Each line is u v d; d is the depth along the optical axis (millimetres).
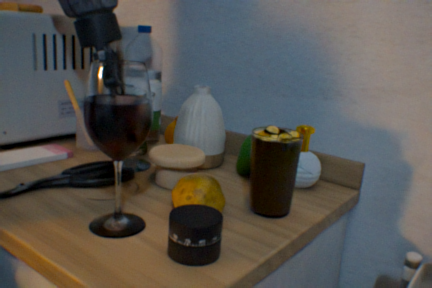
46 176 730
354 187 769
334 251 767
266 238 564
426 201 713
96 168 736
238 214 632
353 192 755
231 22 896
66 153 828
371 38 725
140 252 508
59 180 716
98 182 690
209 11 927
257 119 896
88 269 466
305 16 792
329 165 792
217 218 497
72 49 916
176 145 757
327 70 783
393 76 713
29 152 814
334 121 791
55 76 891
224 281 462
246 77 896
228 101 935
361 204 785
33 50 850
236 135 915
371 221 779
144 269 474
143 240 537
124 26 1104
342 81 769
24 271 557
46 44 861
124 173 752
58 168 773
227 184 751
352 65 753
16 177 716
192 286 449
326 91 791
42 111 886
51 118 905
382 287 786
